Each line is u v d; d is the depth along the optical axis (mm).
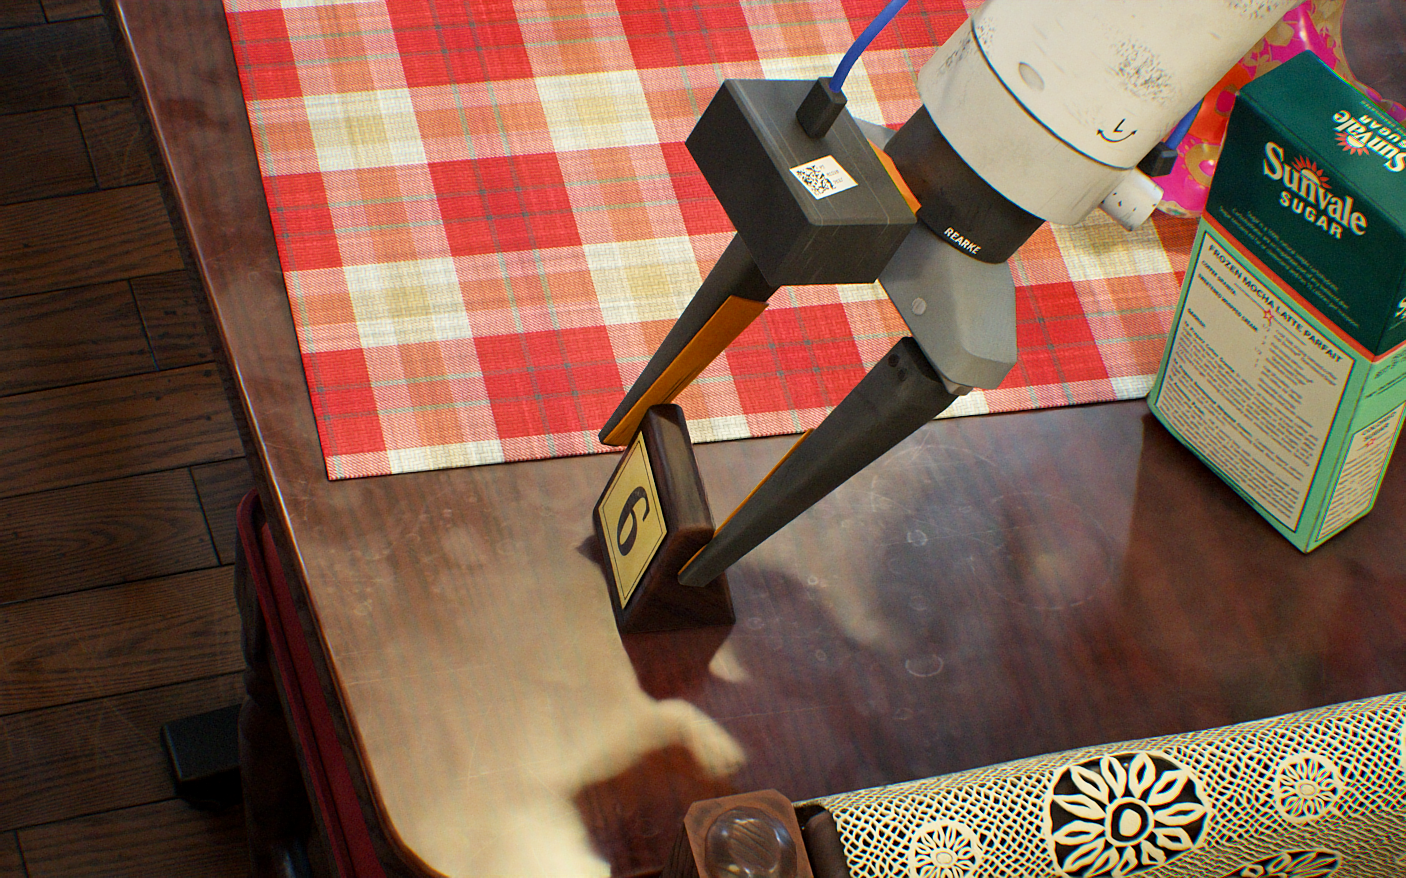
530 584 1491
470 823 1418
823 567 1512
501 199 1615
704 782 1441
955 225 1374
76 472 2335
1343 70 1666
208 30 1662
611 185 1627
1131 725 1479
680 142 1647
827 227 1317
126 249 2453
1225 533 1545
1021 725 1473
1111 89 1334
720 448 1544
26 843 2164
